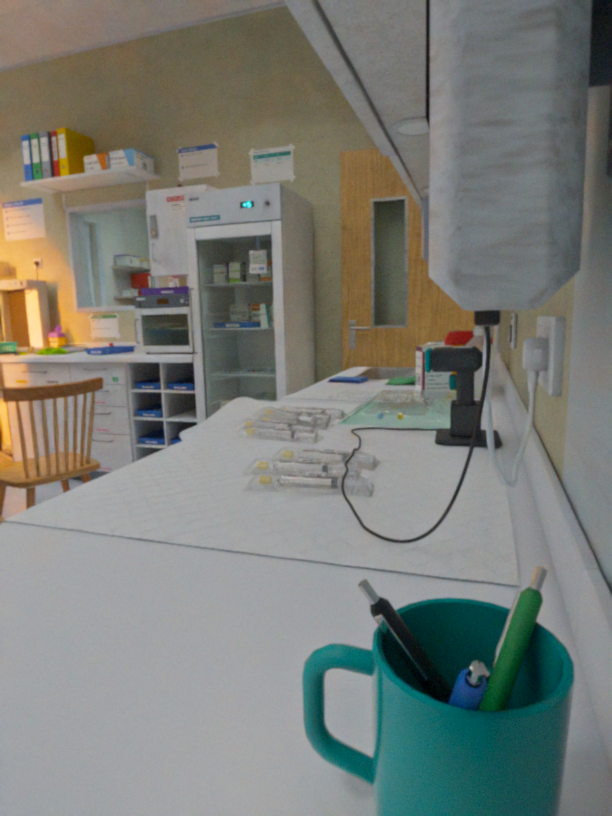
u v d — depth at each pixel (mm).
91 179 3678
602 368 372
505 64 128
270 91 3393
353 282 3273
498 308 147
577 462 453
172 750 281
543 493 559
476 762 181
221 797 252
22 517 620
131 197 3839
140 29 3530
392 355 3291
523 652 223
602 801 242
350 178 3167
